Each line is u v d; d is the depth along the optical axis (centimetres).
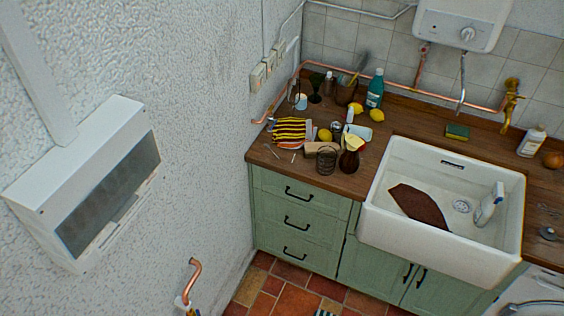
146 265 130.2
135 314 133.6
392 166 200.1
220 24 125.2
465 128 184.0
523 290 165.7
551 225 153.3
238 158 173.4
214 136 145.9
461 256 157.2
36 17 68.8
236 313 222.7
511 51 160.3
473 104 182.7
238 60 144.2
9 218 76.6
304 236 205.1
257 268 240.9
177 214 138.8
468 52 168.0
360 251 194.0
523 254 145.8
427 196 189.2
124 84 94.4
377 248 185.5
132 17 89.8
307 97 202.7
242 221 204.7
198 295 181.0
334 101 199.4
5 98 68.3
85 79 83.2
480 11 134.9
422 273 183.8
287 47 182.8
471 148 180.0
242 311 223.5
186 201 141.9
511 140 183.4
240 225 203.8
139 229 119.8
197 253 165.1
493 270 154.8
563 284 152.8
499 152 178.5
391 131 186.9
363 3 173.1
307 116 193.4
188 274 163.4
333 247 200.5
